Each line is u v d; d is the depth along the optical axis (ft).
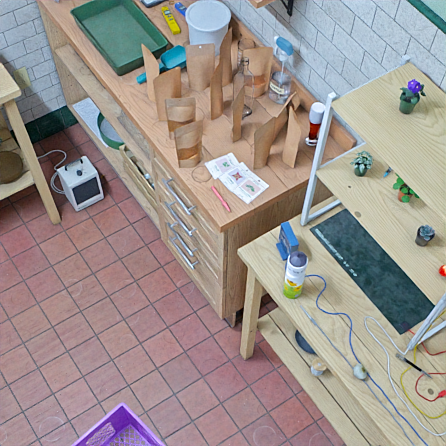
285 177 7.143
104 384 9.219
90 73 9.521
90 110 10.699
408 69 5.423
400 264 5.644
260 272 6.690
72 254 10.153
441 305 5.425
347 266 6.721
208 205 6.968
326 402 8.097
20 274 9.993
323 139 5.681
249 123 7.475
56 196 10.632
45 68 9.990
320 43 6.753
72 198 10.125
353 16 6.088
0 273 9.989
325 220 6.968
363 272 6.692
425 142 5.082
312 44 6.884
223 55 7.299
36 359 9.373
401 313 6.490
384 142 5.078
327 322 6.448
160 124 7.454
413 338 6.135
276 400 9.144
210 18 7.599
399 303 6.539
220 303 8.713
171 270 10.046
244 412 9.063
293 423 9.001
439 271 5.538
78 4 8.210
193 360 9.394
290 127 6.841
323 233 6.895
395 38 5.759
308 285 6.629
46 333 9.556
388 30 5.783
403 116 5.197
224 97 7.645
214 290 8.725
